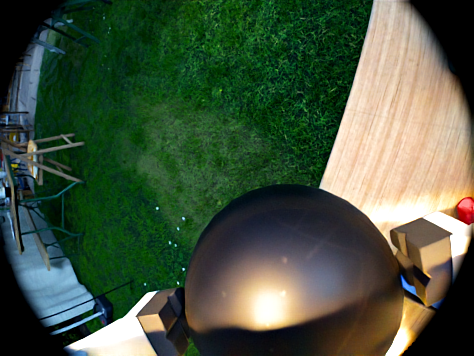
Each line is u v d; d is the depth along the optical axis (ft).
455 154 0.719
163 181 4.805
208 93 3.906
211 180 3.962
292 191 0.209
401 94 0.819
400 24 0.782
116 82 5.764
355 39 2.510
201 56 3.945
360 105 0.915
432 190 0.778
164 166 4.750
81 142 7.110
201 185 4.157
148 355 0.195
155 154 4.859
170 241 4.814
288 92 3.071
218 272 0.168
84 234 7.800
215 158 3.872
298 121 3.021
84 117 7.138
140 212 5.426
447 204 0.746
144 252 5.471
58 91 8.877
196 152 4.100
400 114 0.829
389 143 0.862
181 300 0.236
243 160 3.511
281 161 3.204
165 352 0.200
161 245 5.020
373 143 0.898
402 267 0.184
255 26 3.279
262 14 3.194
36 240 7.712
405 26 0.772
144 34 4.931
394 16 0.790
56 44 9.186
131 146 5.462
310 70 2.871
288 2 2.926
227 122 3.711
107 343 0.174
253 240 0.168
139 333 0.196
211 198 4.034
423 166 0.794
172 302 0.226
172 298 0.227
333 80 2.715
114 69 5.811
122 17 5.517
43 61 11.127
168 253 4.891
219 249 0.180
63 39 8.554
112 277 6.780
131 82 5.320
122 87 5.584
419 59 0.762
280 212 0.180
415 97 0.790
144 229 5.380
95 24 6.566
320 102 2.833
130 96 5.372
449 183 0.739
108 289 6.958
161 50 4.589
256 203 0.201
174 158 4.509
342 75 2.606
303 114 2.974
